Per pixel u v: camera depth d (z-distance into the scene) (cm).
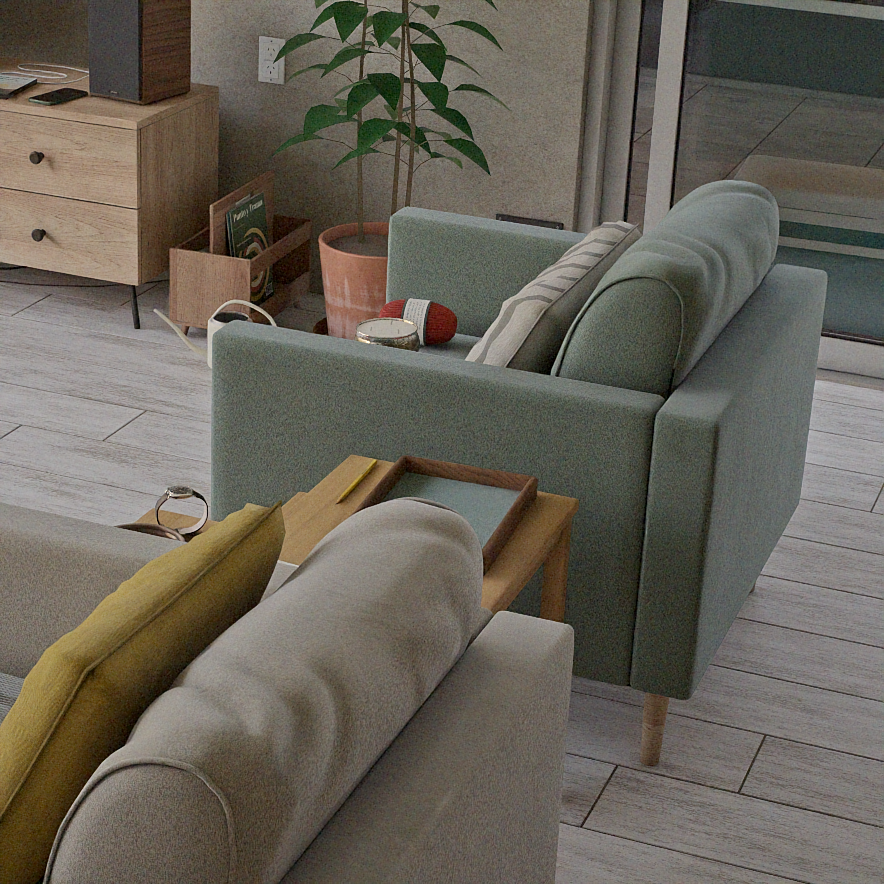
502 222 404.5
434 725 225.9
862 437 484.2
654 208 525.1
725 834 326.6
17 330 523.6
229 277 511.8
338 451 337.5
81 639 202.7
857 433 486.3
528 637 245.8
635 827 327.2
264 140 551.3
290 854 194.3
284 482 343.5
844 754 350.9
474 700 231.4
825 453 474.0
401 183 541.3
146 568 225.6
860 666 380.1
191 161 531.2
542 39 513.9
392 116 523.3
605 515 324.2
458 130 530.4
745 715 361.5
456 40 522.1
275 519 232.2
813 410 498.7
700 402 319.7
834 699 368.2
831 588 409.6
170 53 519.1
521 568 292.8
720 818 330.8
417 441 331.6
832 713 363.6
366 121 488.8
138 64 509.8
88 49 561.0
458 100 527.5
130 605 211.4
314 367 333.9
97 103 514.8
